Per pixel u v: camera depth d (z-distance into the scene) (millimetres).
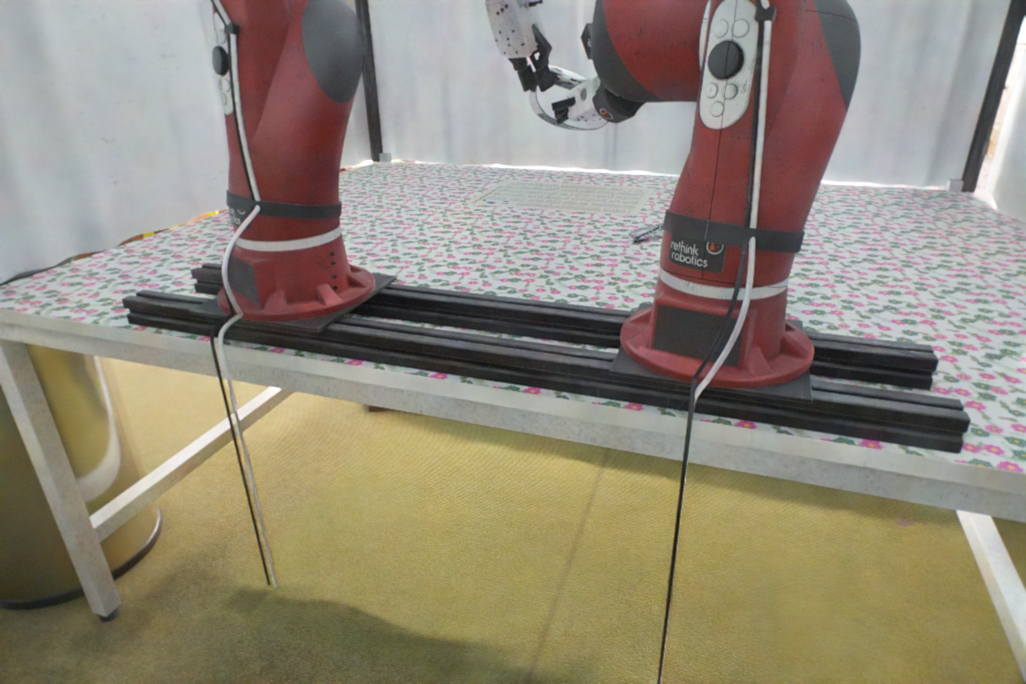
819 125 596
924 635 1265
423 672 1206
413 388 788
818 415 655
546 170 1938
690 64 675
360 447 1869
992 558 1151
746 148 598
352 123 2002
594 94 1025
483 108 1966
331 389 847
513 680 1188
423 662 1225
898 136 1638
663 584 1390
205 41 1429
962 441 612
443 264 1154
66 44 1158
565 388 731
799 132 593
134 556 1454
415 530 1552
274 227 800
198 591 1390
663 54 690
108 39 1224
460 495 1668
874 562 1440
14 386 1080
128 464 1428
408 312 917
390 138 2105
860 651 1234
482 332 888
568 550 1486
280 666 1221
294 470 1774
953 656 1222
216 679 1198
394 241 1288
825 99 593
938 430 622
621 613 1322
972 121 1587
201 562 1467
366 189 1730
